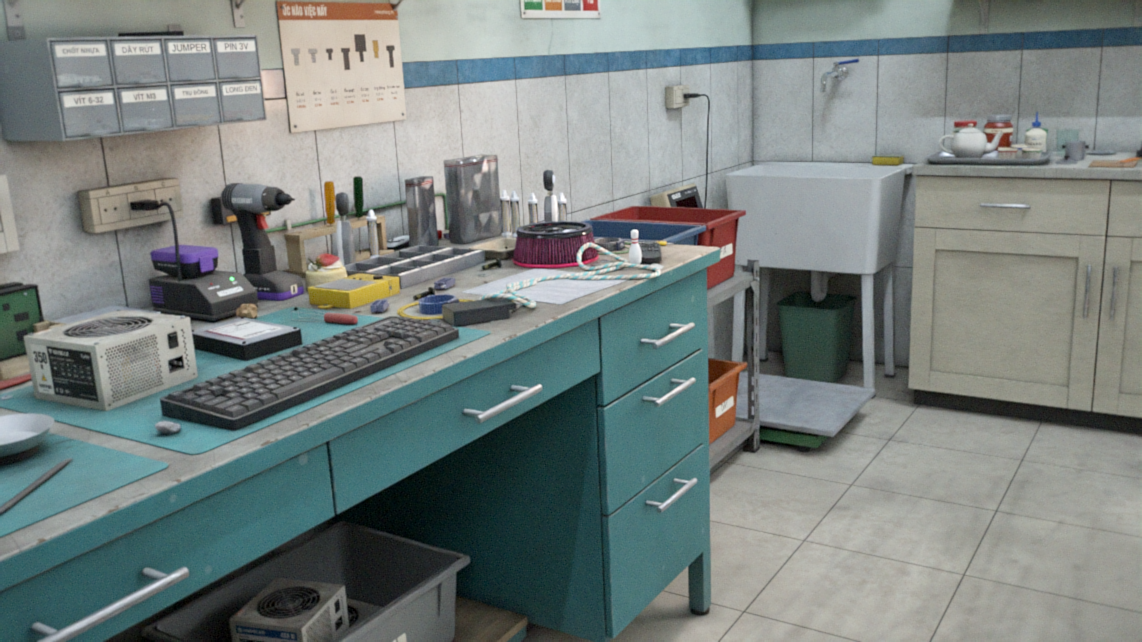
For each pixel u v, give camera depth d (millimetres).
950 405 3620
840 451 3294
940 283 3498
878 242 3630
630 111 3345
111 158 1809
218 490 1131
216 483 1127
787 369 4005
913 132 3879
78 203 1765
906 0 3783
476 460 2064
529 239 2076
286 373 1358
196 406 1257
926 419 3533
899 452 3264
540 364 1677
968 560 2575
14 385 1446
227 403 1252
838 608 2386
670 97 3527
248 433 1212
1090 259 3229
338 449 1302
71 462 1146
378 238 2281
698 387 2209
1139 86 3458
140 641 1953
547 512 1997
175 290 1779
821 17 3959
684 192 3535
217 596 1894
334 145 2256
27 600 970
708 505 2336
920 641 2241
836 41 3951
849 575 2531
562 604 2032
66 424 1278
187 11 1911
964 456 3209
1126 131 3509
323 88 2208
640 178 3444
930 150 3862
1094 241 3211
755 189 3776
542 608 2063
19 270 1689
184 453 1162
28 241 1697
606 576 1959
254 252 1903
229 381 1344
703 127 3817
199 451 1161
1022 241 3322
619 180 3327
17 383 1448
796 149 4133
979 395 3509
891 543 2680
